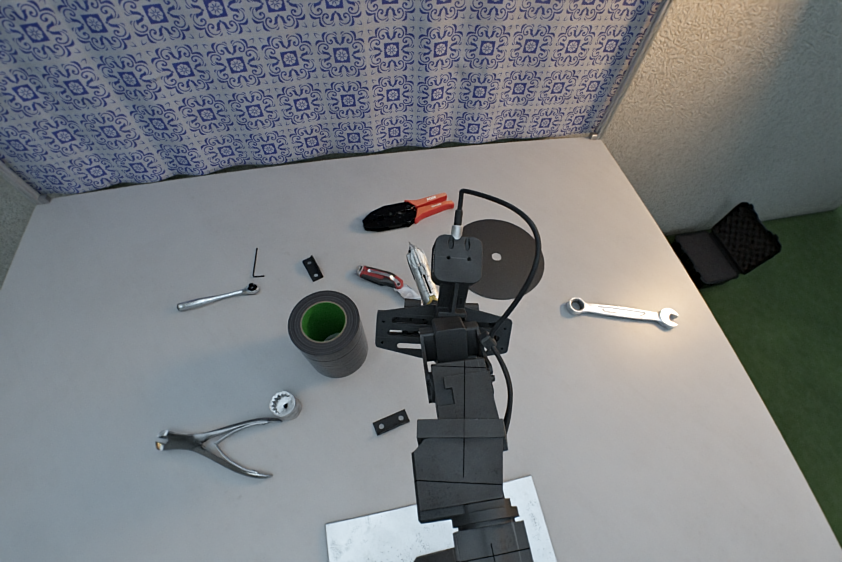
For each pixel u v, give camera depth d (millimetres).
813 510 601
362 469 604
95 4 555
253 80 751
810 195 2030
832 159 1715
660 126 1260
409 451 624
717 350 756
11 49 576
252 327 718
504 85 897
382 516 563
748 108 1264
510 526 221
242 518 554
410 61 801
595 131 1101
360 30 711
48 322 690
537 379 702
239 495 570
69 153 775
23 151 738
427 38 754
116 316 708
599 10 769
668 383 713
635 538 572
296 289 767
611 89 971
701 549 566
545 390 692
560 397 687
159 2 587
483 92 898
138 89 697
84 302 718
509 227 885
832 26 1002
